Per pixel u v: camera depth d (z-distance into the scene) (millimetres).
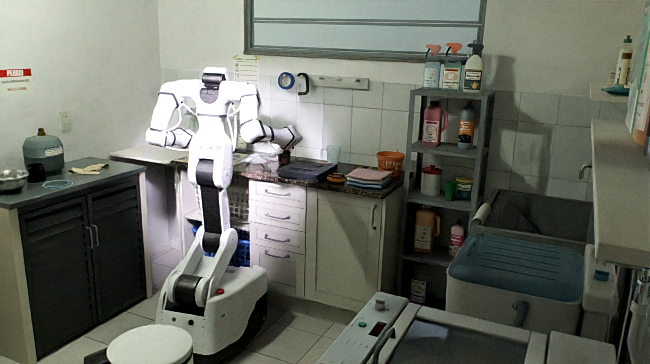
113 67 3653
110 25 3580
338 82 3442
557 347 1407
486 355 1383
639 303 1265
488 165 3173
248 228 3425
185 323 2806
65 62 3309
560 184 3025
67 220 2927
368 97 3398
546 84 2942
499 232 2479
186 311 2859
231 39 3736
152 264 4106
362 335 1440
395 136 3380
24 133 3127
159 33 3990
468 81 2952
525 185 3109
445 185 3093
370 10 3328
